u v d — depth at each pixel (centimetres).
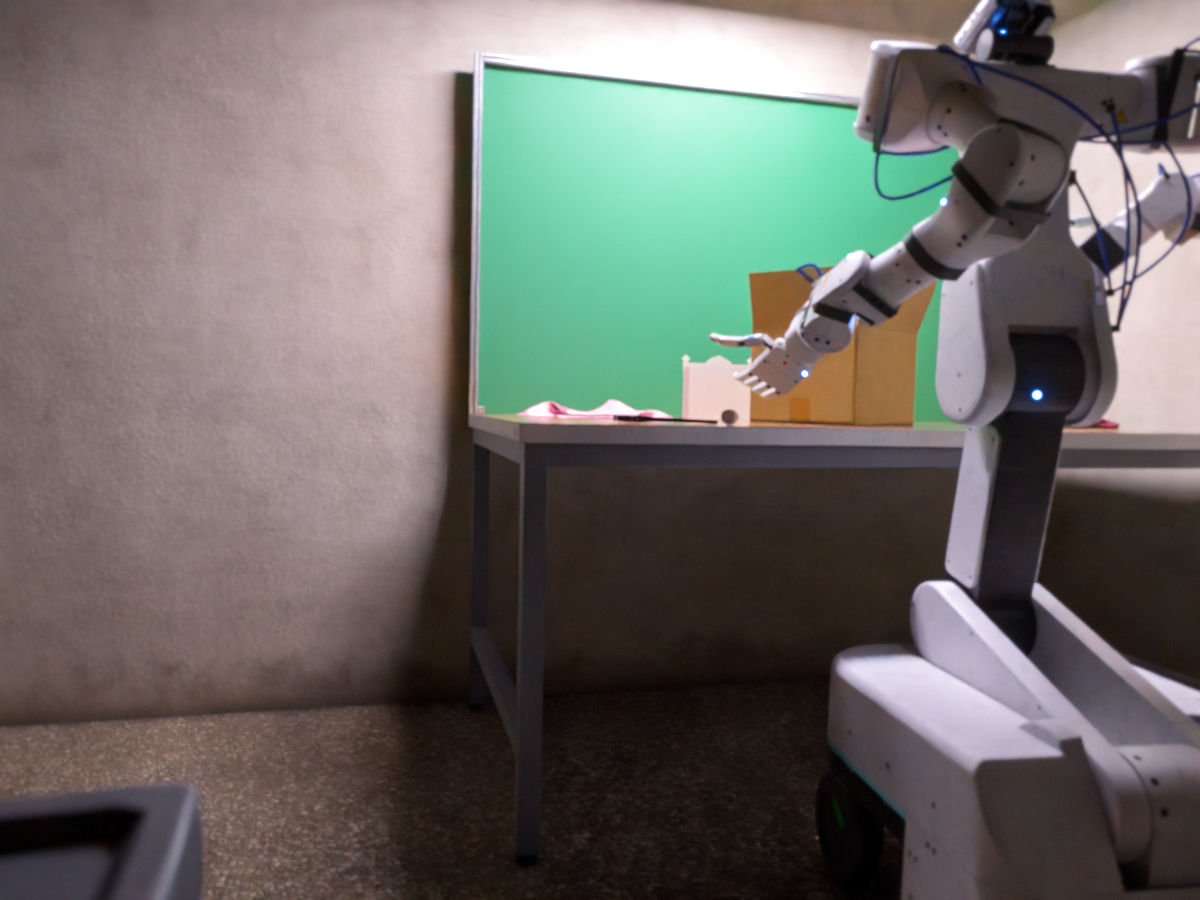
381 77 225.9
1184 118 140.3
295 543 227.0
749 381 162.6
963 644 140.4
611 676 249.7
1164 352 218.2
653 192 239.6
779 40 251.5
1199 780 109.3
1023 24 145.8
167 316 216.8
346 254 226.2
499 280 230.9
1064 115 140.2
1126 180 139.4
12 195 207.3
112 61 210.8
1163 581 217.9
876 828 144.1
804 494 261.2
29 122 207.3
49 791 179.4
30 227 208.6
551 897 145.3
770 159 247.1
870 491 266.4
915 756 122.2
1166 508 217.3
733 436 158.4
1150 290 222.3
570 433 151.2
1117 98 142.1
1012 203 125.7
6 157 206.6
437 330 232.7
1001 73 125.7
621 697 244.3
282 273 222.7
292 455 225.6
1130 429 212.4
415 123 228.5
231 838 162.1
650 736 216.2
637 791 185.5
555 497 242.9
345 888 146.5
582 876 151.9
